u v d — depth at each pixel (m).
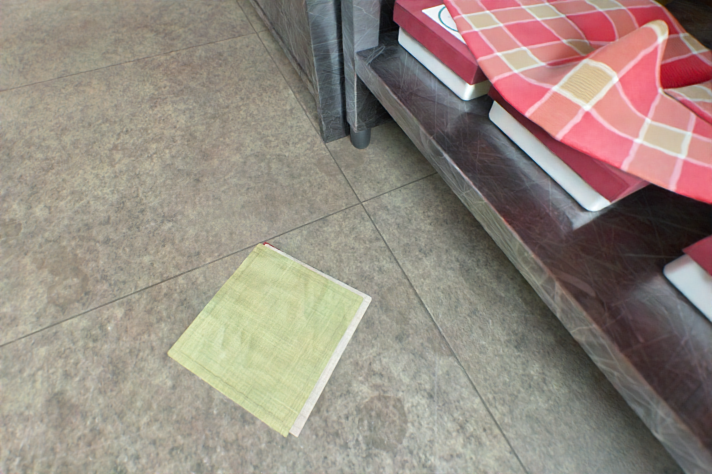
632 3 0.366
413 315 0.405
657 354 0.211
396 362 0.375
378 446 0.332
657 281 0.239
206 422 0.342
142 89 0.647
